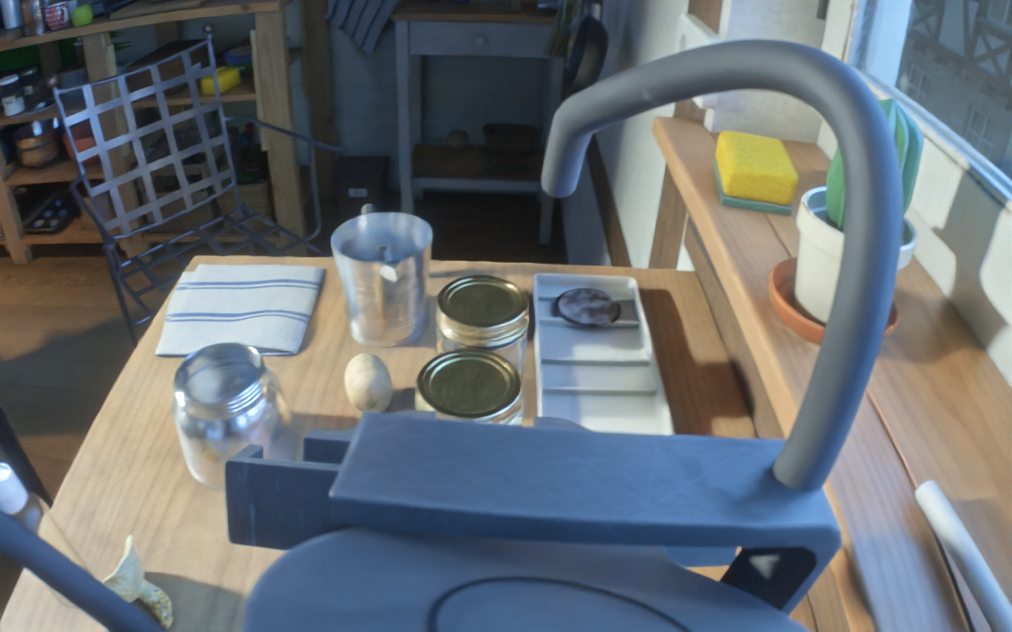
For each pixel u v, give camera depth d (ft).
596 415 1.899
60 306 6.841
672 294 2.423
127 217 4.959
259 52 6.156
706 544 0.231
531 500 0.235
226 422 1.507
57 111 6.335
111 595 0.305
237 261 2.465
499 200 9.232
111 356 6.223
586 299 2.297
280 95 6.449
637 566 0.254
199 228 5.521
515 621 0.190
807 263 1.367
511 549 0.247
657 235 3.221
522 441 0.264
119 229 7.526
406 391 1.953
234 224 5.599
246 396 1.518
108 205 7.392
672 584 0.241
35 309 6.763
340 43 8.033
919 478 1.080
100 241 7.378
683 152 2.203
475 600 0.199
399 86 7.113
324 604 0.173
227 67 6.632
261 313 2.149
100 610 0.295
